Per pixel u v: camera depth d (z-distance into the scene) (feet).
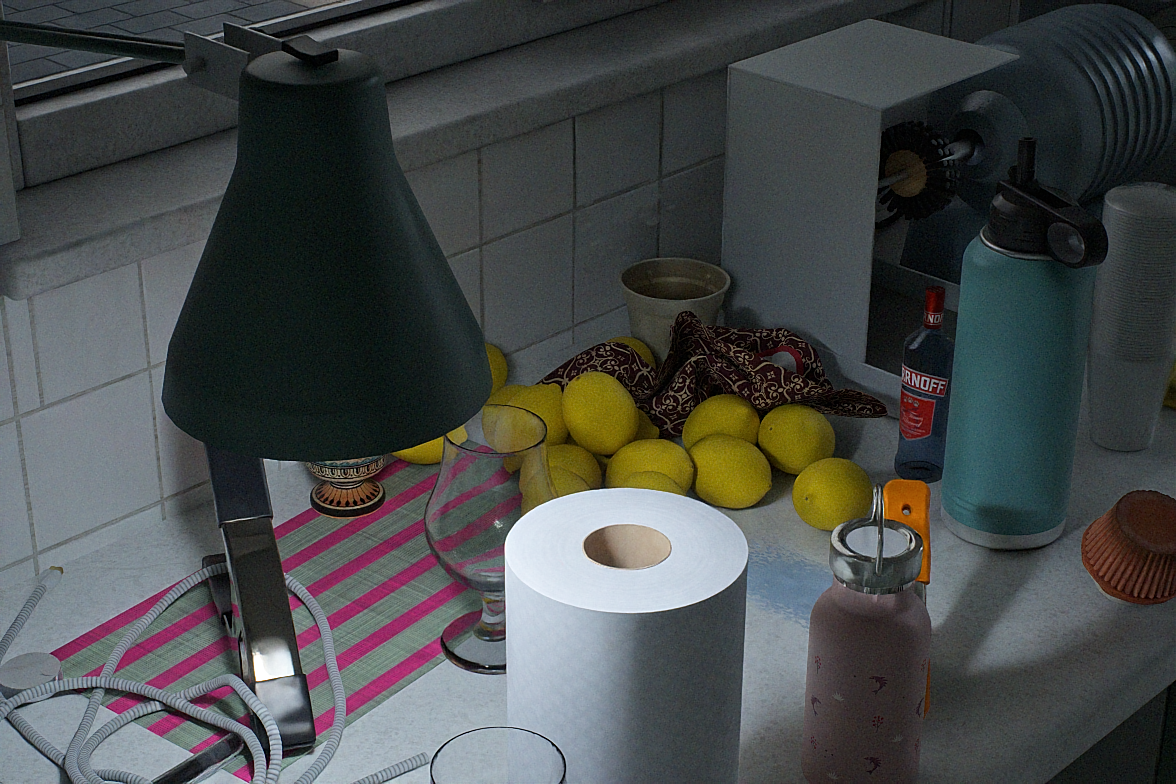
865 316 5.512
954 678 4.474
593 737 3.415
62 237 4.521
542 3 5.729
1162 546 4.578
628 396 5.070
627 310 6.118
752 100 5.548
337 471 4.994
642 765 3.433
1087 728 4.403
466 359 3.010
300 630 4.620
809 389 5.196
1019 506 4.887
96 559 4.898
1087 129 5.737
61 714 4.338
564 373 5.475
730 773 3.577
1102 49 5.876
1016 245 4.666
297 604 4.717
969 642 4.601
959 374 4.856
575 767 3.455
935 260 6.217
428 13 5.514
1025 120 5.762
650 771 3.441
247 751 4.218
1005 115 5.755
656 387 5.235
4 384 4.601
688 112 6.037
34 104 4.813
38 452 4.726
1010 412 4.784
